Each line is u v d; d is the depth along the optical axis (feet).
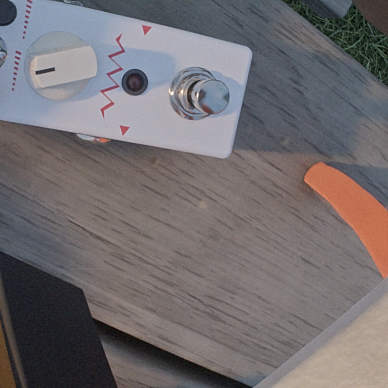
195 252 0.812
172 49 0.629
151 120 0.637
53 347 0.271
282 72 0.803
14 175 0.710
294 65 0.807
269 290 0.863
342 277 0.903
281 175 0.833
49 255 0.744
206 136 0.662
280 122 0.816
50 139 0.717
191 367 0.918
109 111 0.620
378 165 0.886
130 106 0.626
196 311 0.830
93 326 0.310
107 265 0.773
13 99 0.584
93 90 0.610
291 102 0.816
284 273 0.866
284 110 0.815
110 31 0.603
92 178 0.744
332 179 0.789
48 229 0.738
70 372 0.267
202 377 0.896
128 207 0.767
